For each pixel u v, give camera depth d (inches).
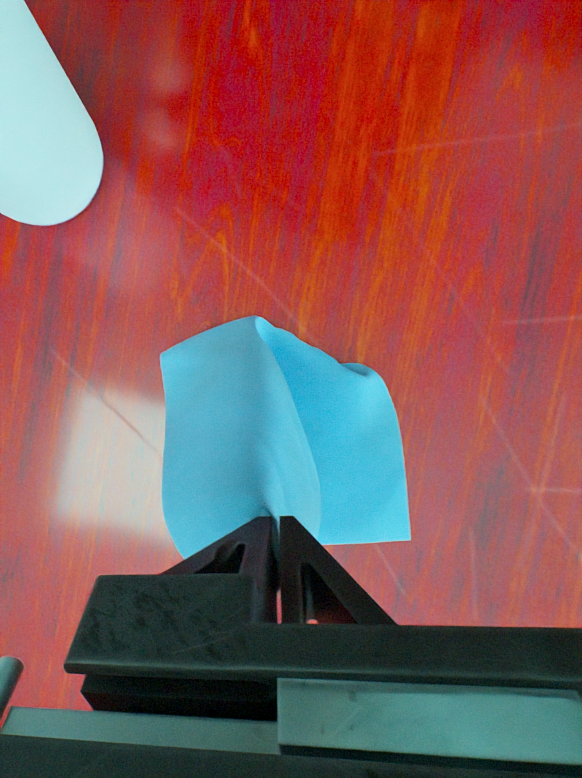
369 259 8.78
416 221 8.65
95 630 2.89
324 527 8.98
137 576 3.20
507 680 2.26
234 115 9.04
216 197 9.14
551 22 8.25
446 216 8.57
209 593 2.97
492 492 8.60
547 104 8.29
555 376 8.40
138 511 9.53
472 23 8.42
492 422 8.56
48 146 6.86
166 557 9.47
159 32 9.20
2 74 5.37
